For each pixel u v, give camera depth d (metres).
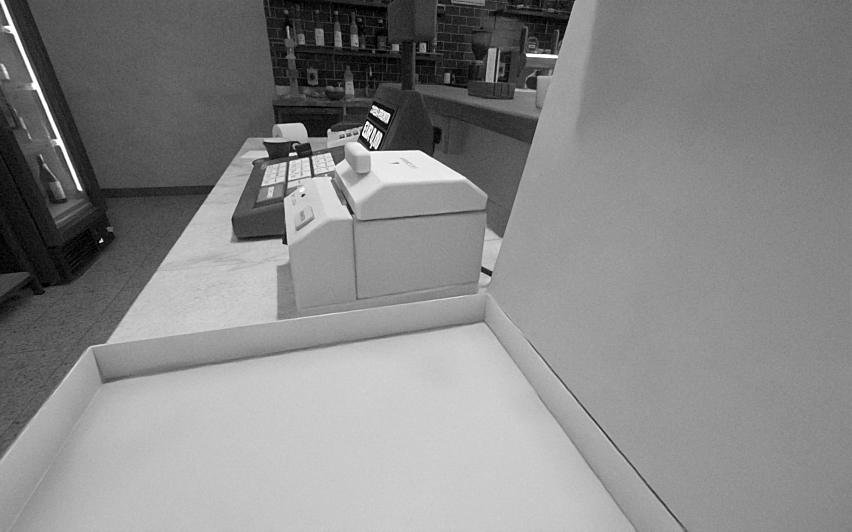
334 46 3.247
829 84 0.147
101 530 0.206
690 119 0.196
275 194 0.560
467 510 0.222
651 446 0.206
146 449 0.248
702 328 0.185
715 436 0.177
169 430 0.261
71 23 2.861
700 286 0.187
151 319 0.374
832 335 0.142
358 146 0.387
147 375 0.305
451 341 0.362
